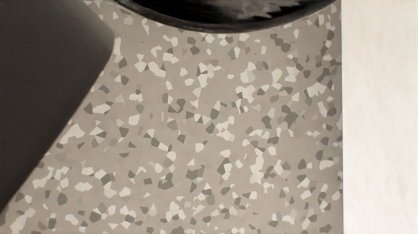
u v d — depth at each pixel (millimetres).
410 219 312
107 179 316
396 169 315
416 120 304
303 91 333
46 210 311
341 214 345
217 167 328
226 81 324
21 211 309
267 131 331
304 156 337
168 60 316
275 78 329
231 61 323
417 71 301
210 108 324
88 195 315
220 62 322
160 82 317
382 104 318
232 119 327
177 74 318
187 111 321
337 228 346
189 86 320
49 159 309
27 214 309
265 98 329
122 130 315
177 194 325
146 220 322
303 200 340
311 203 341
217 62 322
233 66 324
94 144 313
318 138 338
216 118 325
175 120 320
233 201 331
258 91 328
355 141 334
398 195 316
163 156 321
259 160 332
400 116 311
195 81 320
